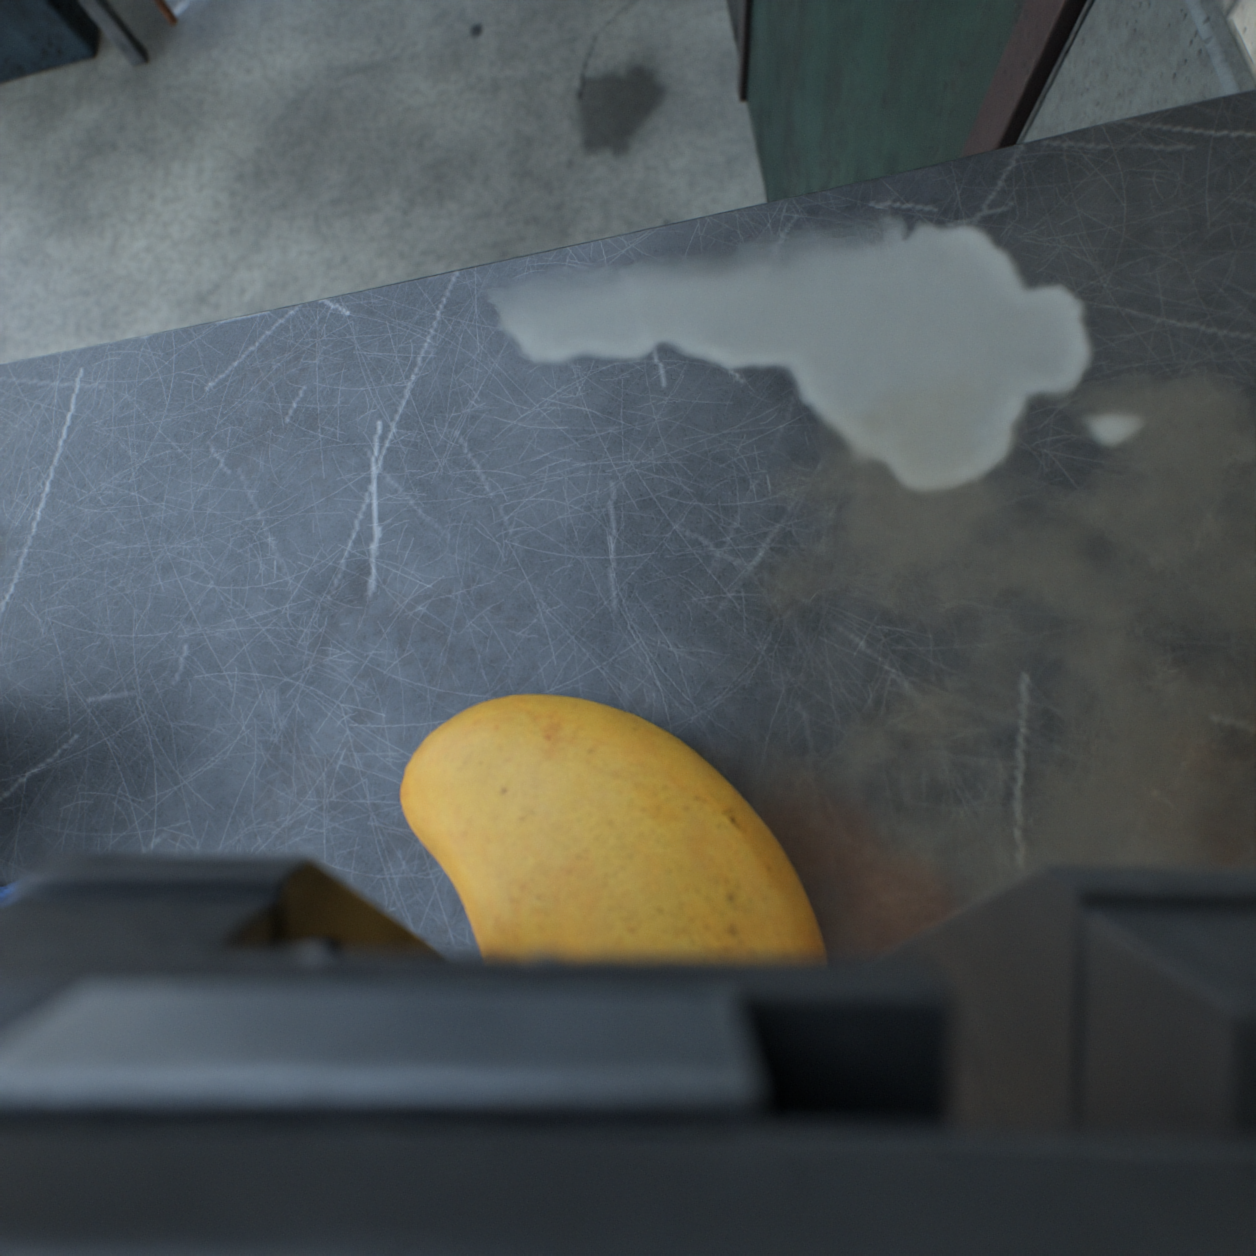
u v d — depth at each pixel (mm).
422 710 186
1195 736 158
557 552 191
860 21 673
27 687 206
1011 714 165
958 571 174
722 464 190
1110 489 173
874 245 198
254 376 220
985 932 71
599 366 202
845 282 197
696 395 196
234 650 199
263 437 214
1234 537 167
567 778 125
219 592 204
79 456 222
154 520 213
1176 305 182
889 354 190
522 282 213
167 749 195
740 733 173
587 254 212
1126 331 182
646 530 189
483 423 204
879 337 192
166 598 206
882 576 177
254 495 210
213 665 199
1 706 205
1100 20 355
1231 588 164
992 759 163
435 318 215
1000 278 190
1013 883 66
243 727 193
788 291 199
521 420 202
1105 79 357
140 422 222
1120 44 344
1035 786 160
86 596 210
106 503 217
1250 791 154
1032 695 165
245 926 52
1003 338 186
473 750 133
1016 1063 65
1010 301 189
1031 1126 63
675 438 194
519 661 185
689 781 127
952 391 185
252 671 196
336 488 206
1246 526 167
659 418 196
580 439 198
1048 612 169
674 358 200
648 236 210
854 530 180
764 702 174
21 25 1485
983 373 185
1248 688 159
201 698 197
